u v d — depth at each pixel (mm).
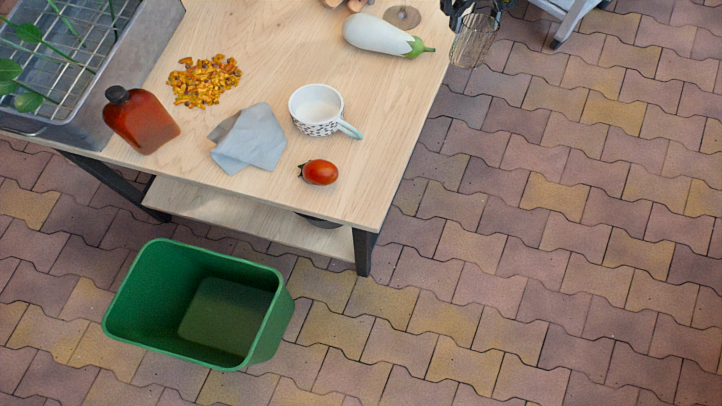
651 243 2015
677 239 2019
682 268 1986
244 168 1152
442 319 1934
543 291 1963
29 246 2023
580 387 1862
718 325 1923
